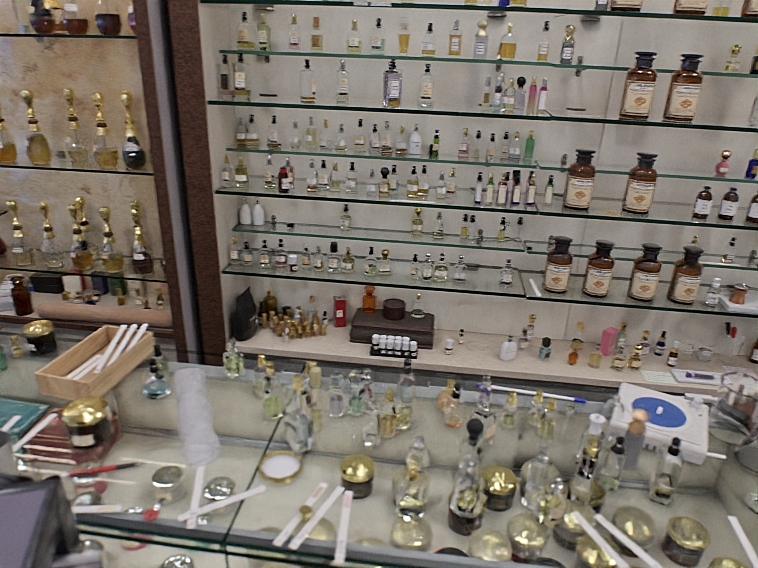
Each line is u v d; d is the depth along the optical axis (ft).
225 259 6.832
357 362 6.908
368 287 7.477
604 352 7.074
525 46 6.080
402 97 6.456
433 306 7.470
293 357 7.144
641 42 5.919
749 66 5.874
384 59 6.315
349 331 7.462
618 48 5.971
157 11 5.589
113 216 7.503
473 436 3.183
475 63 6.213
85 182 7.355
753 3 5.048
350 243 7.259
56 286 7.752
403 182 6.853
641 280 6.220
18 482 2.447
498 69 6.193
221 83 6.122
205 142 6.067
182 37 5.656
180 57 5.738
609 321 7.242
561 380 6.654
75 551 2.469
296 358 7.145
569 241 6.227
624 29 5.891
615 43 5.955
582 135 6.374
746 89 5.966
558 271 6.319
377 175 6.858
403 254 7.228
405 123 6.569
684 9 5.086
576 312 7.249
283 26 6.306
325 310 7.698
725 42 5.815
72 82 6.838
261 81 6.580
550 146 6.467
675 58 5.938
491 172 6.671
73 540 2.456
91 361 4.360
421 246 7.154
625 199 6.004
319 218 7.174
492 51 6.142
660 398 3.919
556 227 6.838
